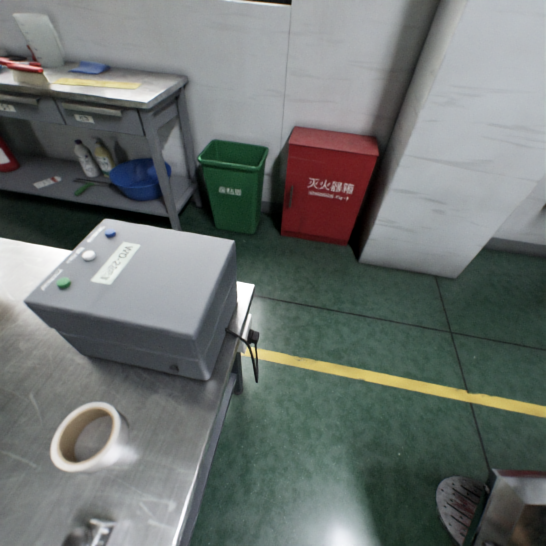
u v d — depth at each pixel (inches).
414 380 49.04
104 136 71.34
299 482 38.38
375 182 64.69
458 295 62.99
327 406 45.29
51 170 73.72
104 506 16.18
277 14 47.98
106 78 52.94
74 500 16.28
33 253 29.16
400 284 64.22
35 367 21.29
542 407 47.17
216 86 58.00
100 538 14.35
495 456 41.88
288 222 69.20
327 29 48.21
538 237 69.55
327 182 59.37
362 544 34.57
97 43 56.27
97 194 67.66
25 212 73.69
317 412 44.59
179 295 17.45
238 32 50.78
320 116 58.51
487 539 21.85
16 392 20.02
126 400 20.09
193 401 20.31
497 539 21.38
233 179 60.64
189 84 58.68
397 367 50.52
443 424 44.48
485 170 47.11
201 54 54.34
